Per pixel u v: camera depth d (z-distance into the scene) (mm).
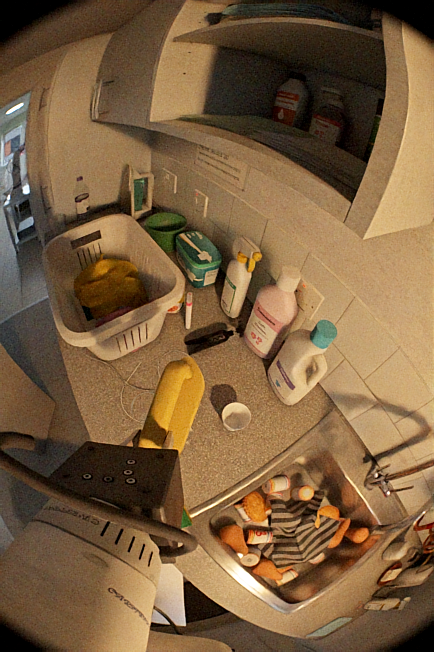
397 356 433
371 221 124
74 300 755
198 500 484
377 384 506
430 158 96
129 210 976
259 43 116
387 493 442
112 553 62
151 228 922
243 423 583
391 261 381
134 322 520
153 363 674
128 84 271
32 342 1590
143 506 106
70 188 897
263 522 588
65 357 640
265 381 685
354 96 199
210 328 764
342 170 168
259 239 679
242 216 694
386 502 472
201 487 505
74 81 356
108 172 960
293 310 565
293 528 521
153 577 66
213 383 664
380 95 147
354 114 237
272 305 576
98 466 141
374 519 451
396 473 418
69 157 755
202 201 815
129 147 906
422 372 387
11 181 3279
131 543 76
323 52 81
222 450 564
